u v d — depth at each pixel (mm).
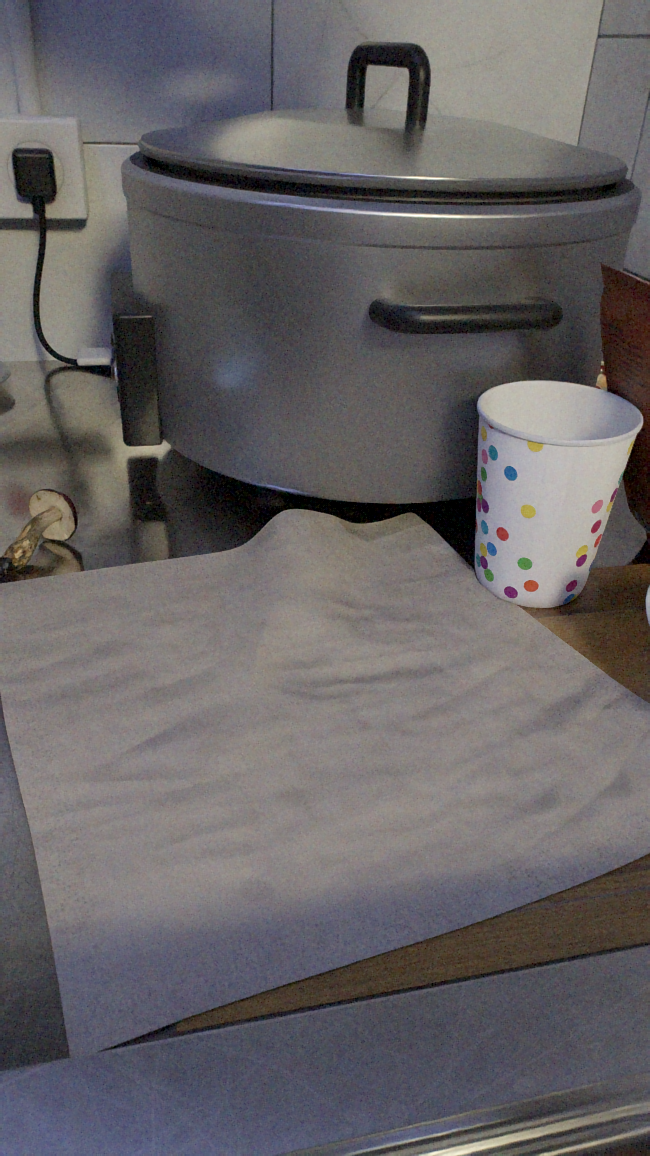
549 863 341
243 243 475
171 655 446
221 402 535
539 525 463
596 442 429
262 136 506
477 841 349
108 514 579
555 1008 227
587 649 468
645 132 800
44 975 294
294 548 512
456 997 228
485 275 471
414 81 526
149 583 506
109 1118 199
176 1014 282
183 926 310
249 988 291
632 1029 223
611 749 399
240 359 512
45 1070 207
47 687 420
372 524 580
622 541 578
